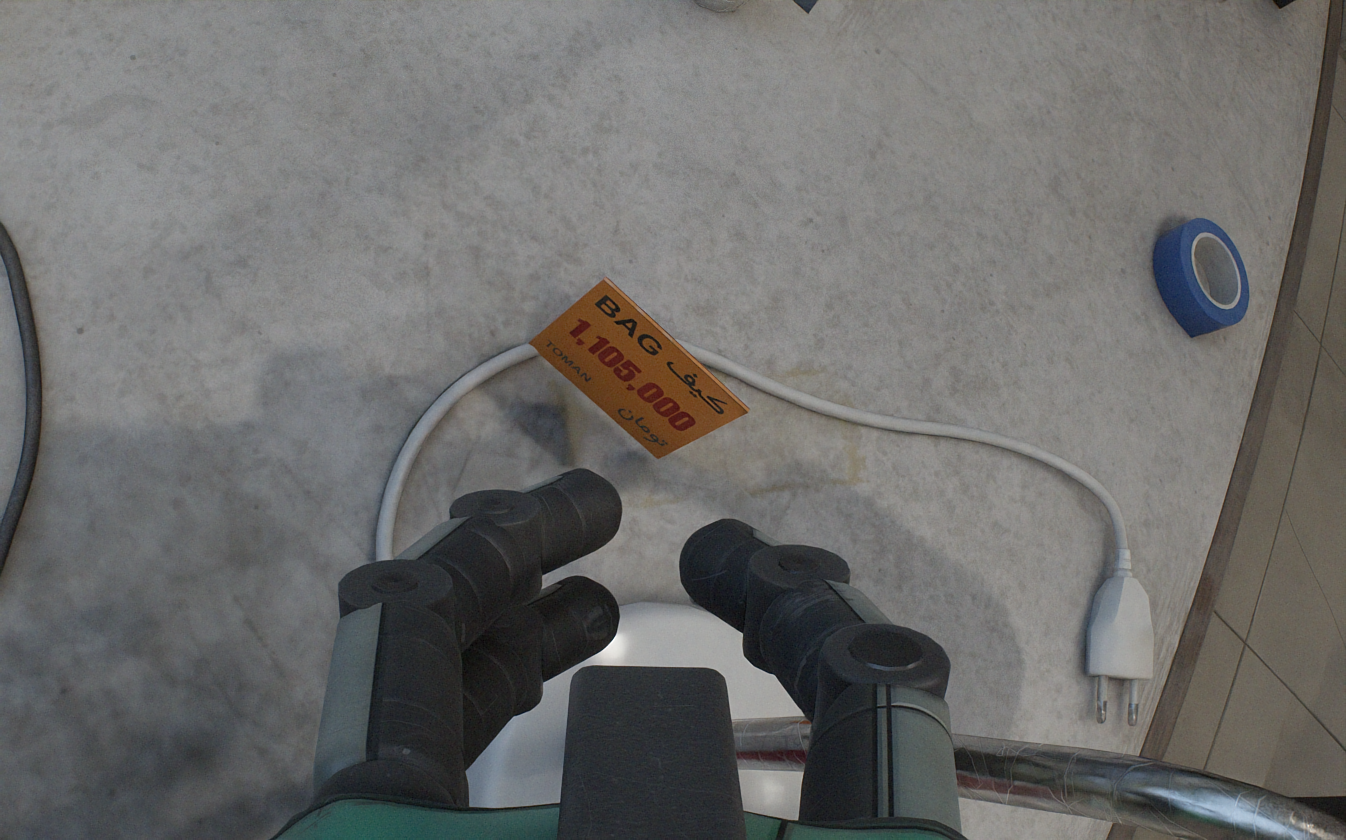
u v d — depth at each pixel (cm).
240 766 30.6
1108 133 51.7
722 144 41.5
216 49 33.9
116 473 30.6
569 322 34.3
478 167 37.1
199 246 32.7
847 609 19.4
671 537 37.6
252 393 32.7
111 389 30.9
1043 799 17.2
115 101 32.3
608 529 22.0
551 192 38.1
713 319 39.9
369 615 16.6
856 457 41.4
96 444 30.5
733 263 40.7
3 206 30.3
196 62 33.6
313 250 34.2
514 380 36.3
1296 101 61.4
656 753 9.4
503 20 38.6
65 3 32.0
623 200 39.2
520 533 20.1
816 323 41.7
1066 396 46.7
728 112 41.9
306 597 32.3
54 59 31.6
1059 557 44.9
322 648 32.2
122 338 31.3
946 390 43.8
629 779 9.1
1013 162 48.1
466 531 19.4
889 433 42.2
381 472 33.9
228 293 32.9
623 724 9.8
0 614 28.5
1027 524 44.4
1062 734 43.3
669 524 37.7
